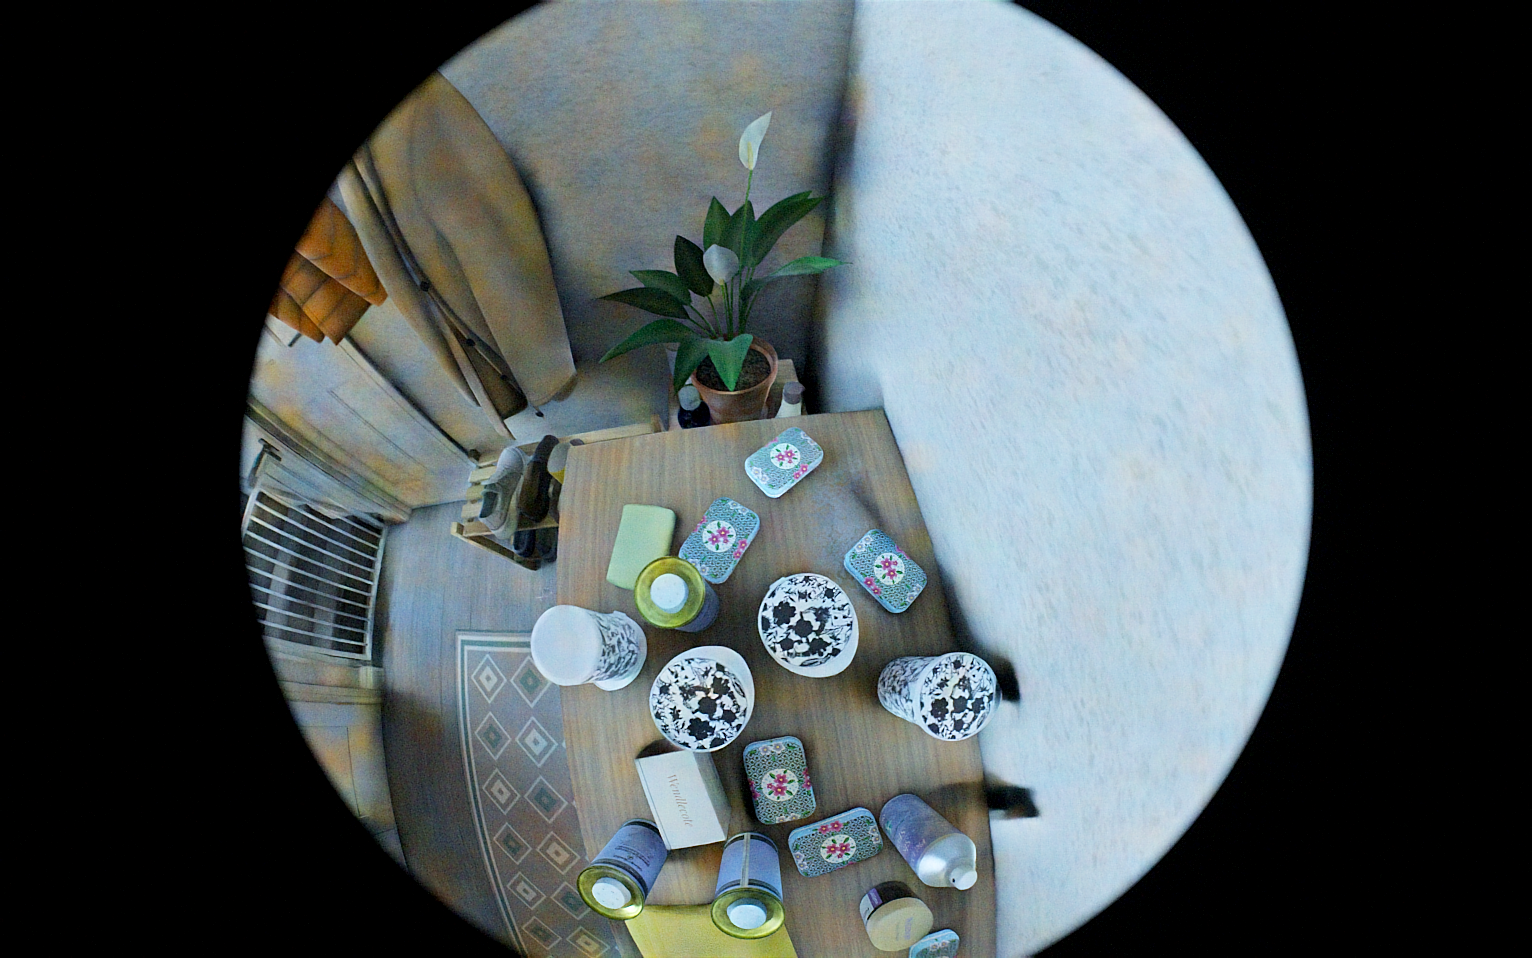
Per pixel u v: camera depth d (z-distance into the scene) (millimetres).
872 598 330
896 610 308
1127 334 113
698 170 396
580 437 879
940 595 332
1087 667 152
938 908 168
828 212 486
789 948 142
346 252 200
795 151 389
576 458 387
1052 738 171
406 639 884
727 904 132
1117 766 108
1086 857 98
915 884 188
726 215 434
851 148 342
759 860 176
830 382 661
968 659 211
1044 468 194
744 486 380
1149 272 89
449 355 413
